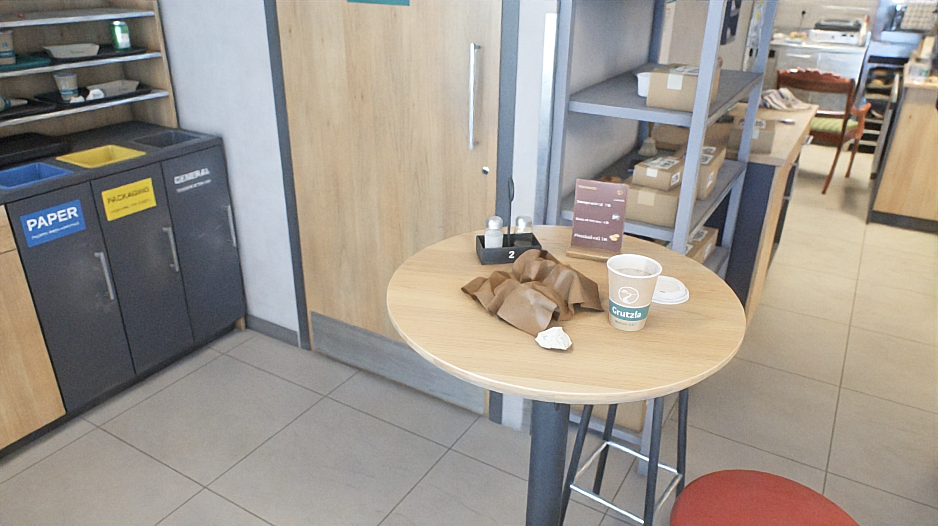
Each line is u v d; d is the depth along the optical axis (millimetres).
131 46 2802
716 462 2419
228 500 2224
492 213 2265
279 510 2188
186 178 2706
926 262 4012
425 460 2409
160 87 2867
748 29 4566
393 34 2212
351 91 2389
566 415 1370
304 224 2766
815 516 1192
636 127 2838
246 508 2194
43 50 2658
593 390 986
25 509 2178
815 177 5504
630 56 2559
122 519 2145
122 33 2682
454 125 2217
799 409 2706
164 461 2388
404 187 2421
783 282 3745
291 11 2399
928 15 5433
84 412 2629
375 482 2307
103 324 2538
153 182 2583
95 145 2659
